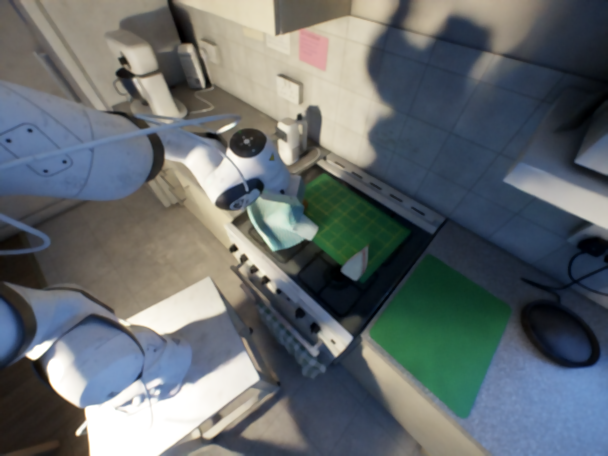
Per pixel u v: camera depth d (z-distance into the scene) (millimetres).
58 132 226
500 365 629
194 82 1490
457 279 771
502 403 581
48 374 359
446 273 783
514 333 678
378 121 893
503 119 634
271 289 940
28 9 1009
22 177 219
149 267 1767
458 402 578
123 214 2059
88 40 1181
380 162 997
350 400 1315
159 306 785
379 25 707
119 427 603
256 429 1235
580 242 639
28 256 1797
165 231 1962
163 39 1390
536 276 786
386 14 685
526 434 547
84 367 352
